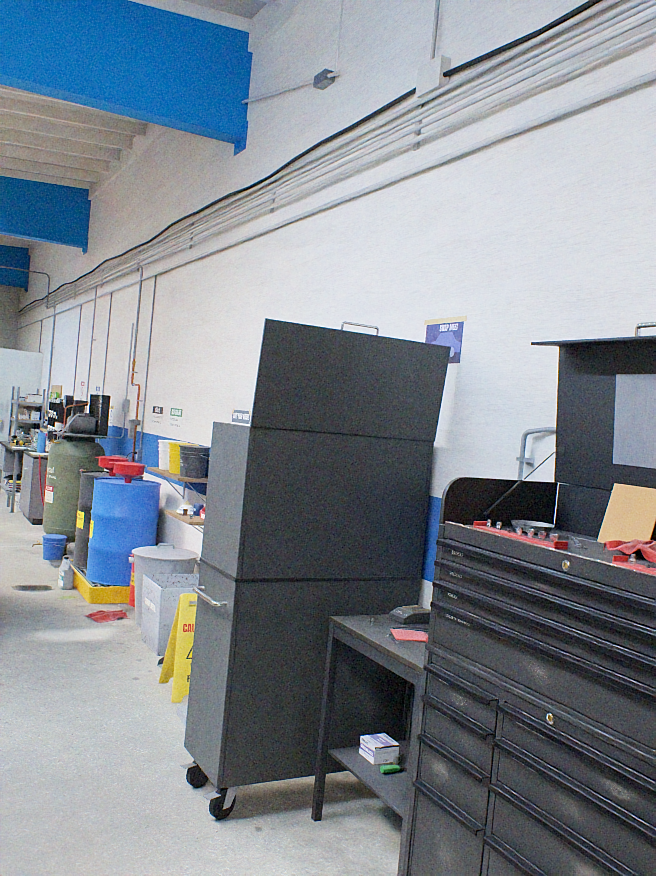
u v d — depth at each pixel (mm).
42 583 7502
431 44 4074
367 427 3649
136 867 3084
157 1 6015
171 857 3175
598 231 3059
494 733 2530
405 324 4186
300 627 3573
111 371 9857
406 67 4354
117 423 9410
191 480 6285
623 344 2788
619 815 2051
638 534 2659
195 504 5960
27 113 8446
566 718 2263
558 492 3061
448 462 3781
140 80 6009
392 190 4392
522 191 3456
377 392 3638
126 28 5937
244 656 3457
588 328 3069
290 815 3597
